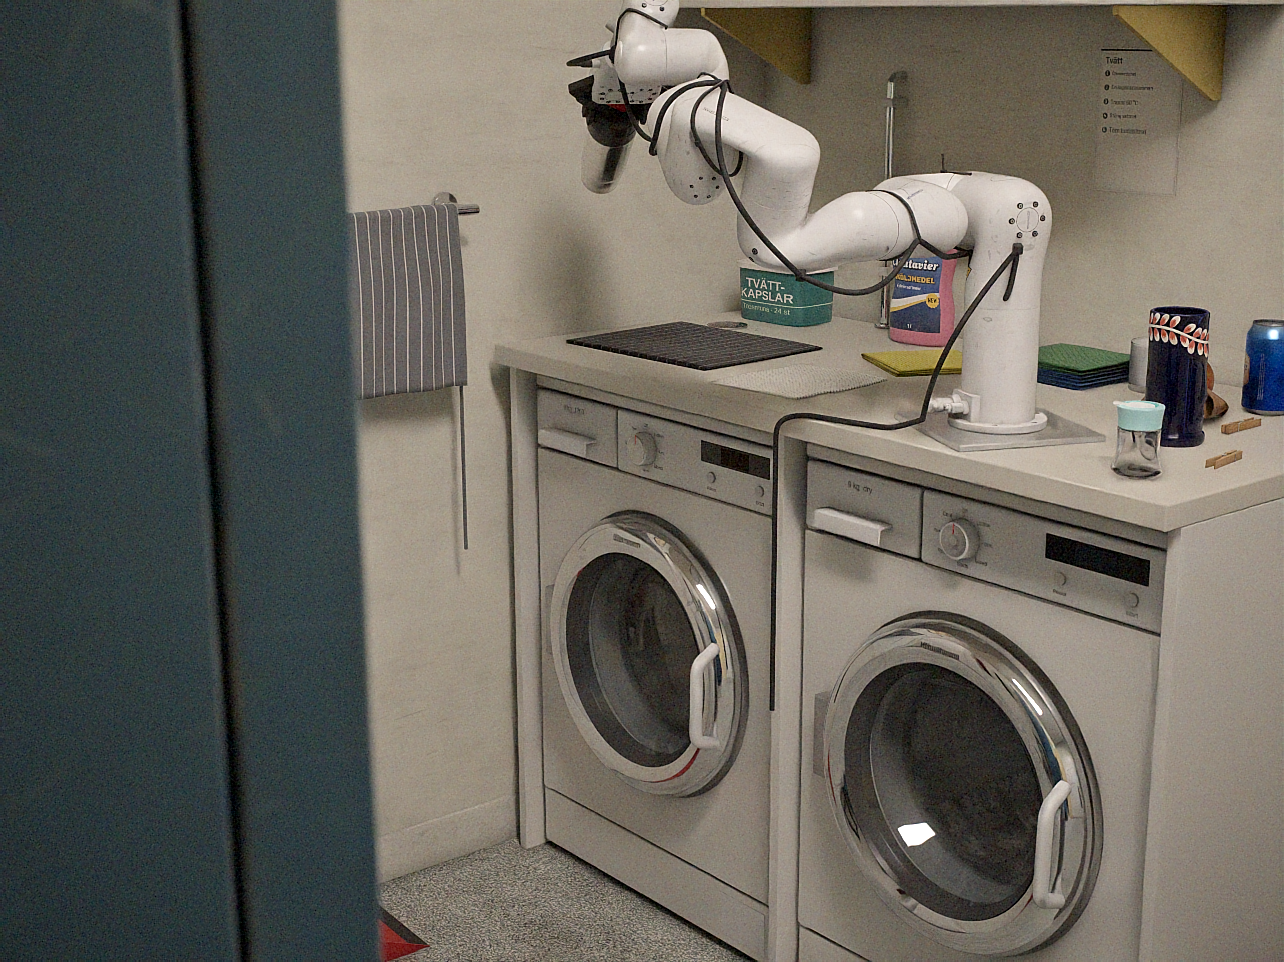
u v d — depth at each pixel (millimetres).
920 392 2578
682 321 3135
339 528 219
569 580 2934
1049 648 2229
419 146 2856
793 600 2573
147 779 207
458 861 3149
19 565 193
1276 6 2478
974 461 2196
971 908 2367
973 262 2268
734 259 3317
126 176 192
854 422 2364
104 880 206
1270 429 2342
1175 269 2670
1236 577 2103
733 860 2787
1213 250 2615
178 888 212
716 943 2868
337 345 214
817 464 2496
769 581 2618
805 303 3107
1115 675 2156
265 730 217
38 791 199
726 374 2711
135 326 196
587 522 2947
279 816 221
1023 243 2234
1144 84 2659
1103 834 2208
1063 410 2458
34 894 201
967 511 2293
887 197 2200
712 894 2846
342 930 230
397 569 2981
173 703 207
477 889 3048
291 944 226
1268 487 2109
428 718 3078
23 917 201
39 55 184
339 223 211
